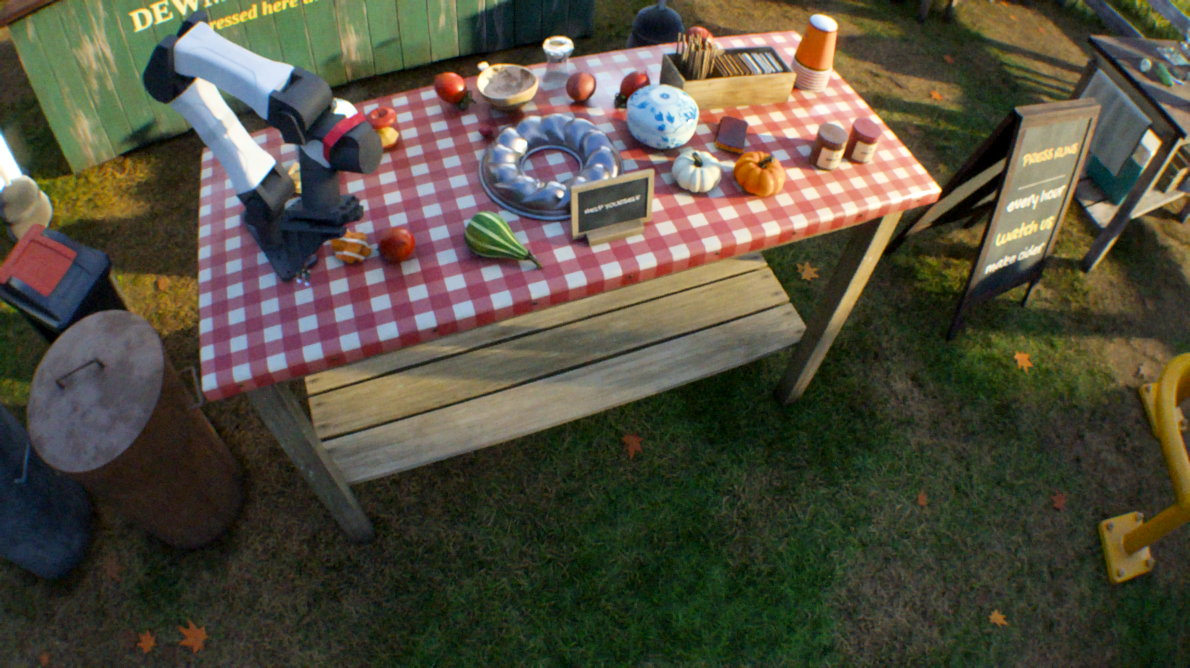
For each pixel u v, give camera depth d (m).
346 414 1.645
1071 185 1.948
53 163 2.474
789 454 1.923
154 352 1.285
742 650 1.577
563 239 1.149
